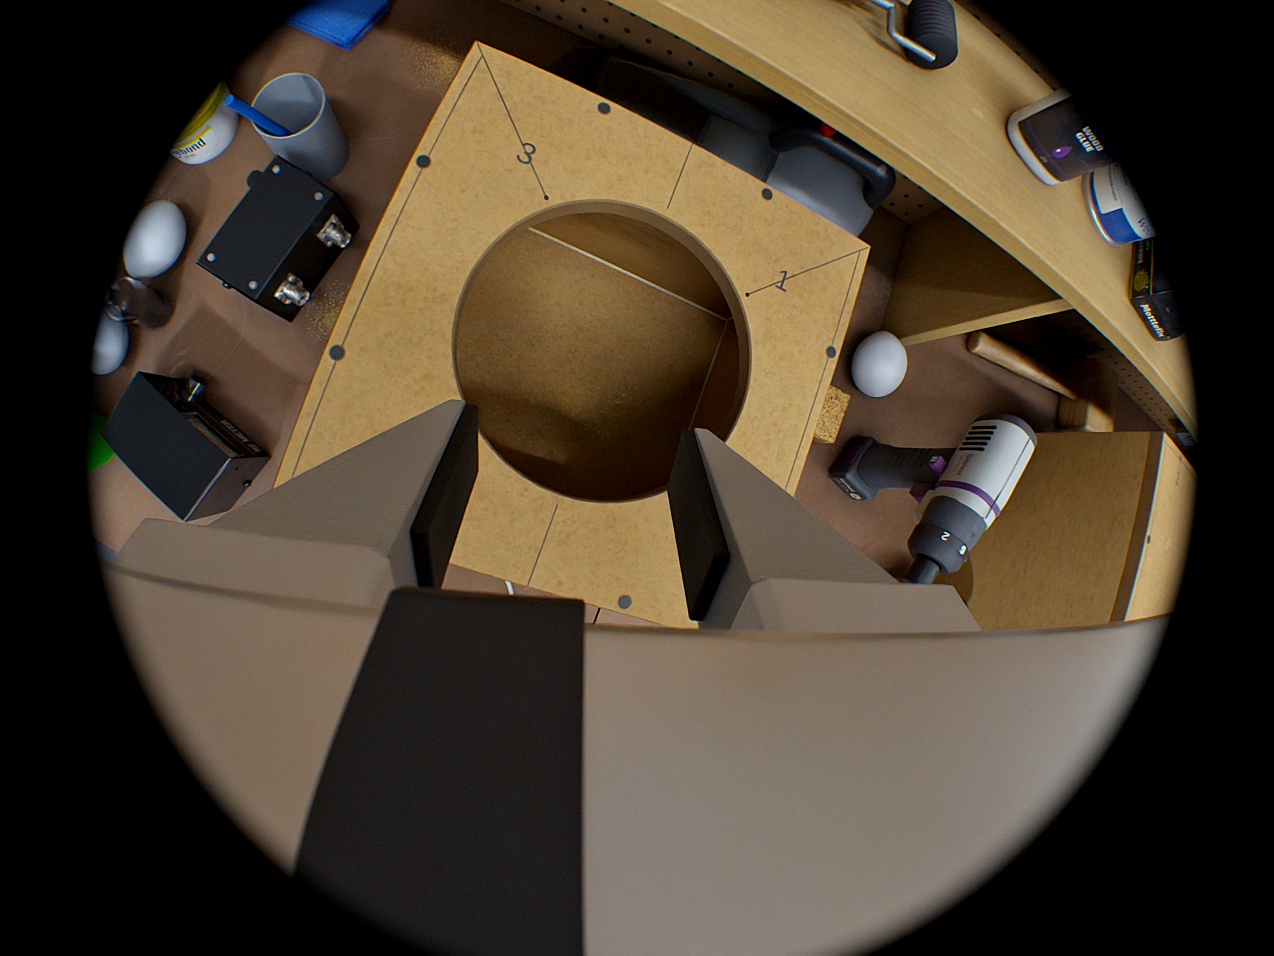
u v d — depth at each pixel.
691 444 0.076
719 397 0.473
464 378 0.460
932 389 0.629
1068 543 0.464
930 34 0.262
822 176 0.461
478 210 0.269
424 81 0.458
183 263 0.401
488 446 0.273
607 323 0.496
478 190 0.269
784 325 0.321
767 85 0.280
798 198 0.470
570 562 0.286
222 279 0.355
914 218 0.600
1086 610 0.422
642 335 0.506
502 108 0.271
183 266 0.401
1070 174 0.301
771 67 0.265
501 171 0.272
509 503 0.276
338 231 0.399
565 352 0.485
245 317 0.420
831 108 0.279
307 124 0.423
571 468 0.488
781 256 0.320
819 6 0.272
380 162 0.449
